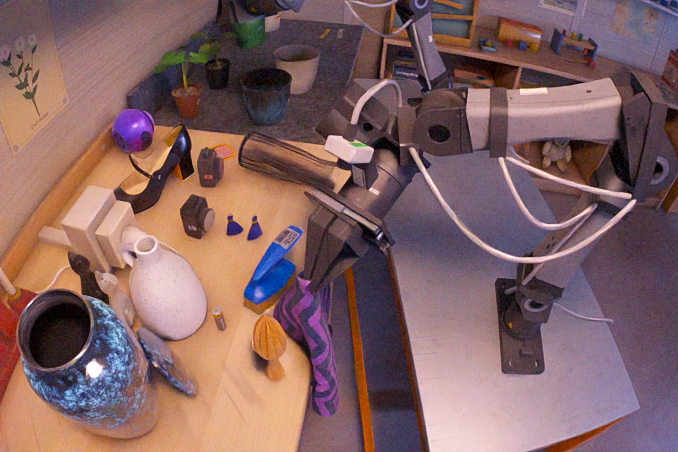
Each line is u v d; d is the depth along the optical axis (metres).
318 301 0.514
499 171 0.959
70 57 0.726
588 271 1.837
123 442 0.425
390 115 0.494
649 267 1.851
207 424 0.475
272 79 1.131
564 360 0.574
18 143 0.608
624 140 0.396
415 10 0.830
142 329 0.486
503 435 0.480
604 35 2.032
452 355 0.589
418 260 0.737
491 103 0.408
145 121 0.889
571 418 0.489
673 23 1.844
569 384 0.538
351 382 1.393
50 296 0.351
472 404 0.523
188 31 1.280
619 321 1.590
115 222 0.596
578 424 0.479
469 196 0.881
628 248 1.965
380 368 1.444
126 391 0.342
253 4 0.723
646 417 1.177
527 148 2.321
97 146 0.867
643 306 1.647
